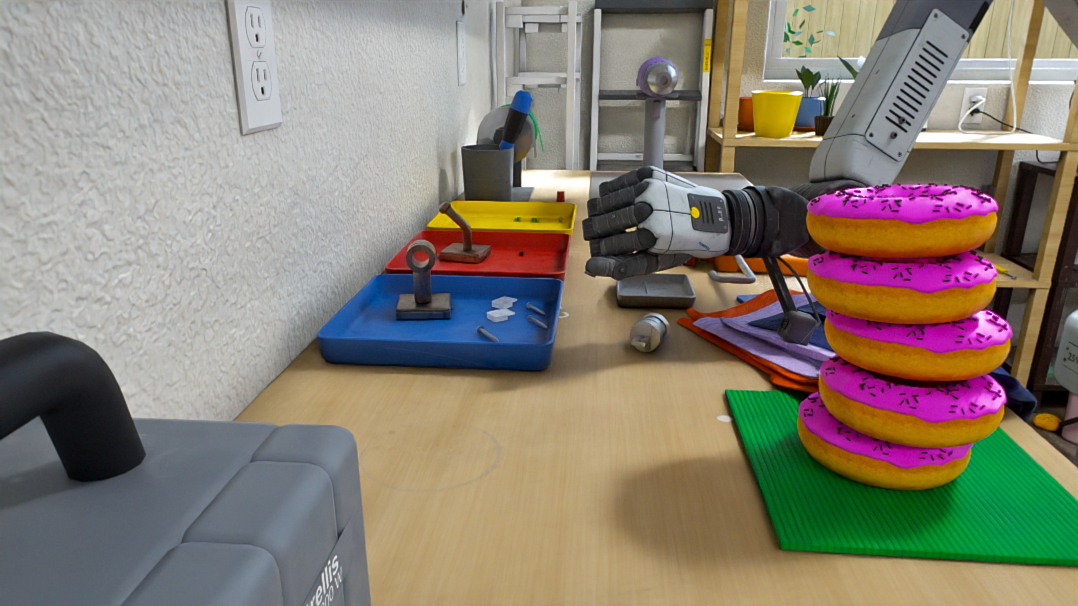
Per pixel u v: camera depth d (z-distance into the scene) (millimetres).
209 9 514
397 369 655
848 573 400
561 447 526
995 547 414
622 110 2545
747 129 2365
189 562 187
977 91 2425
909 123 673
